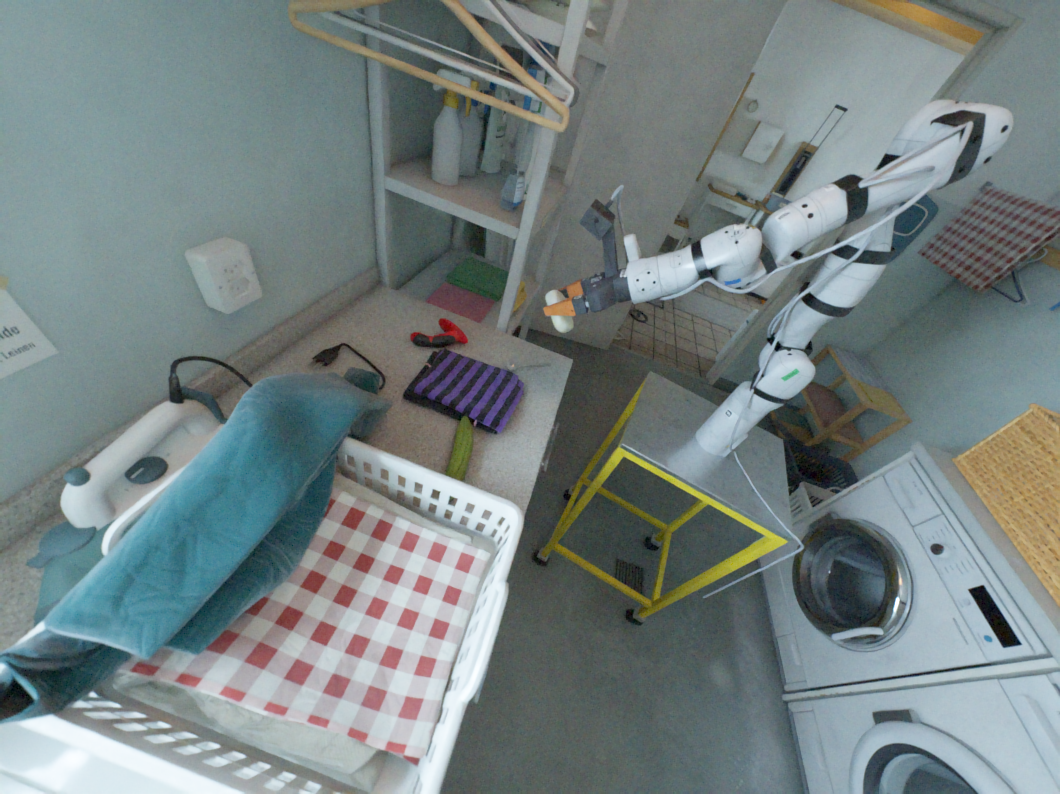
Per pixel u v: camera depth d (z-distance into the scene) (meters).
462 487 0.514
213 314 0.586
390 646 0.448
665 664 1.353
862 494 1.381
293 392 0.450
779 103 3.614
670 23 1.507
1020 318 1.617
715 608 1.559
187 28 0.420
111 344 0.466
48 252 0.380
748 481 0.927
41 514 0.446
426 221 1.167
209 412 0.495
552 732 1.130
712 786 1.145
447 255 1.383
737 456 0.969
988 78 1.492
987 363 1.677
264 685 0.365
